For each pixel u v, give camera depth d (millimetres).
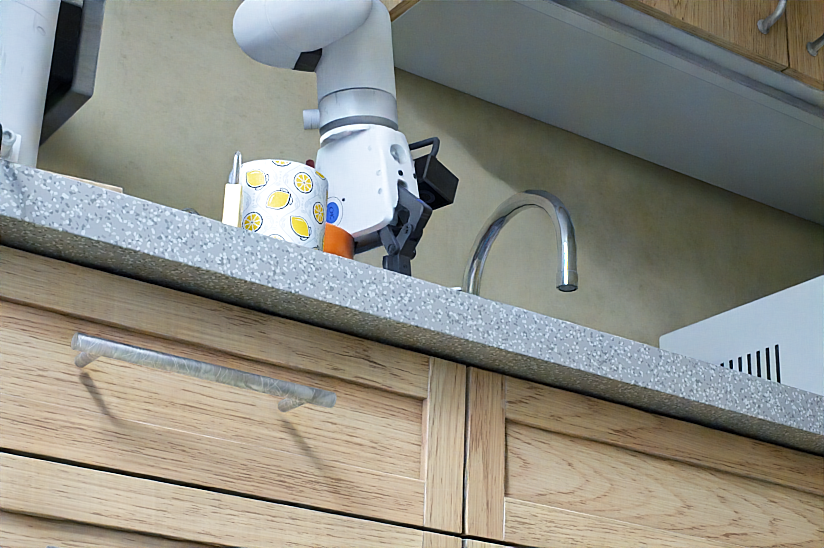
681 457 1329
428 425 1184
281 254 1104
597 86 2059
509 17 1905
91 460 1016
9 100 1102
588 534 1243
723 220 2323
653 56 1955
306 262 1115
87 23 1389
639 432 1310
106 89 1770
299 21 1357
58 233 1014
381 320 1147
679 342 2065
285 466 1100
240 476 1076
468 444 1201
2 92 1099
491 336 1194
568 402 1274
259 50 1401
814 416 1384
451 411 1200
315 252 1122
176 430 1059
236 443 1083
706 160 2254
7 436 988
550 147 2157
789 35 2014
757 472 1378
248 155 1856
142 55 1812
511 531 1199
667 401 1307
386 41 1437
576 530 1237
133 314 1067
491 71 2033
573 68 2017
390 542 1131
